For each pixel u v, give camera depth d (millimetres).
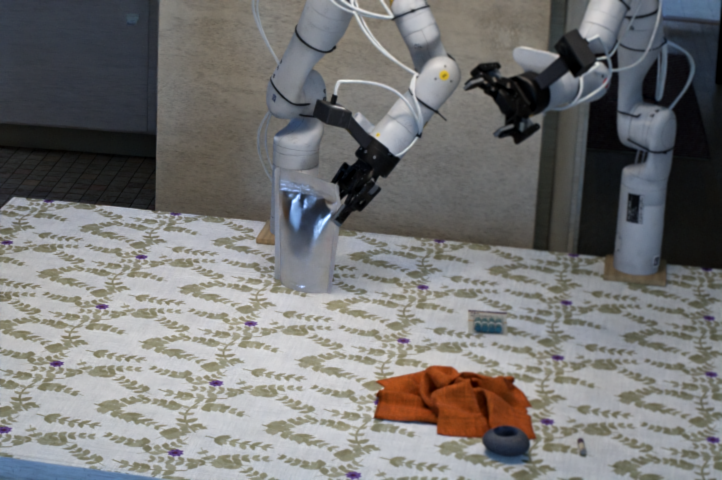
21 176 6605
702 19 9165
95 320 3459
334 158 4338
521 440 2916
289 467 2902
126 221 3974
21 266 3717
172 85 4421
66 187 6494
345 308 3524
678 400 3132
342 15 3602
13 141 6934
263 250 3816
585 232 6117
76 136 6871
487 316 3488
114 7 6609
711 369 3256
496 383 3086
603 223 6205
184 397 3145
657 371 3249
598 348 3347
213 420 3061
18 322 3446
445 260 3771
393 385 3155
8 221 3967
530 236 4230
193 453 2947
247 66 4343
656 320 3475
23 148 6918
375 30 4210
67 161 6772
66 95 6754
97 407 3105
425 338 3390
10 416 3069
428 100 3496
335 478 2867
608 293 3606
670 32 8894
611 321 3469
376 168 3510
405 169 4286
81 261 3747
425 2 3504
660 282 3639
